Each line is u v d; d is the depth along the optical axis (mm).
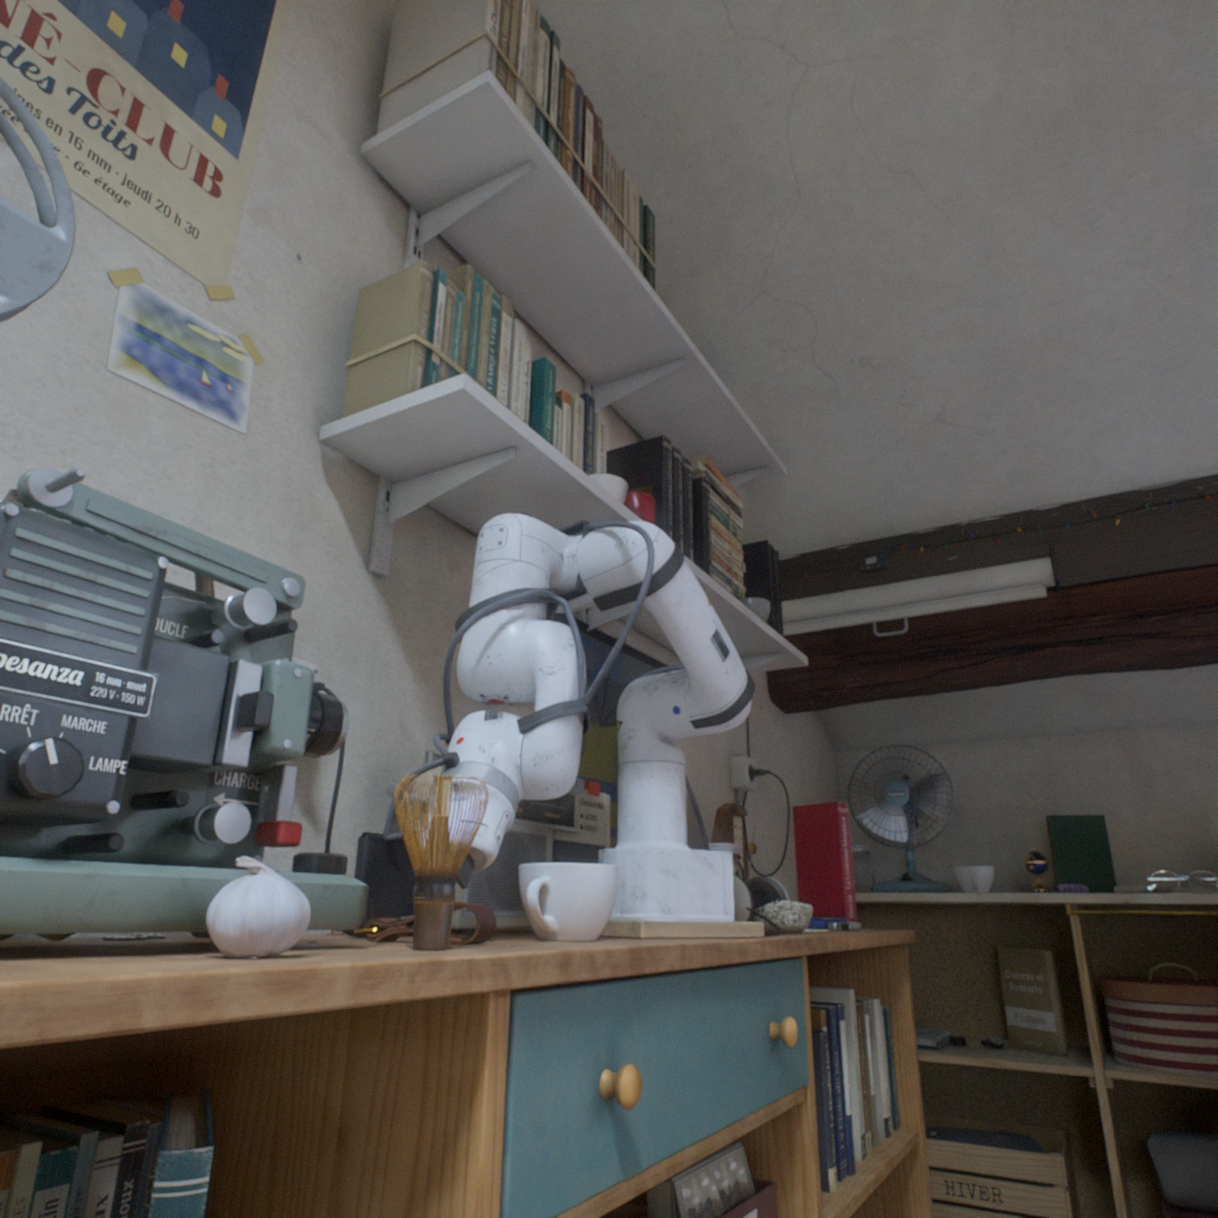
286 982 391
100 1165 546
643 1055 685
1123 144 1348
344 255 1071
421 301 968
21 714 416
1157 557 1742
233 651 600
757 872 1883
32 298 479
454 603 1156
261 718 521
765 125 1443
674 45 1386
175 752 499
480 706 1171
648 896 898
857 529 2050
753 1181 992
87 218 776
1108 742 2377
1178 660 1862
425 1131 532
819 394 1801
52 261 492
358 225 1103
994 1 1253
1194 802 2237
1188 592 1772
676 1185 865
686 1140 725
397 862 773
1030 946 2315
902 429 1819
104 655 454
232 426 880
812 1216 970
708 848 1072
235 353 897
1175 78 1272
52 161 502
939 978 2403
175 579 798
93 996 317
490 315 1085
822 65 1360
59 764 411
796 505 2037
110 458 760
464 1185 508
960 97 1351
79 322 755
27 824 458
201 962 403
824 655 2191
